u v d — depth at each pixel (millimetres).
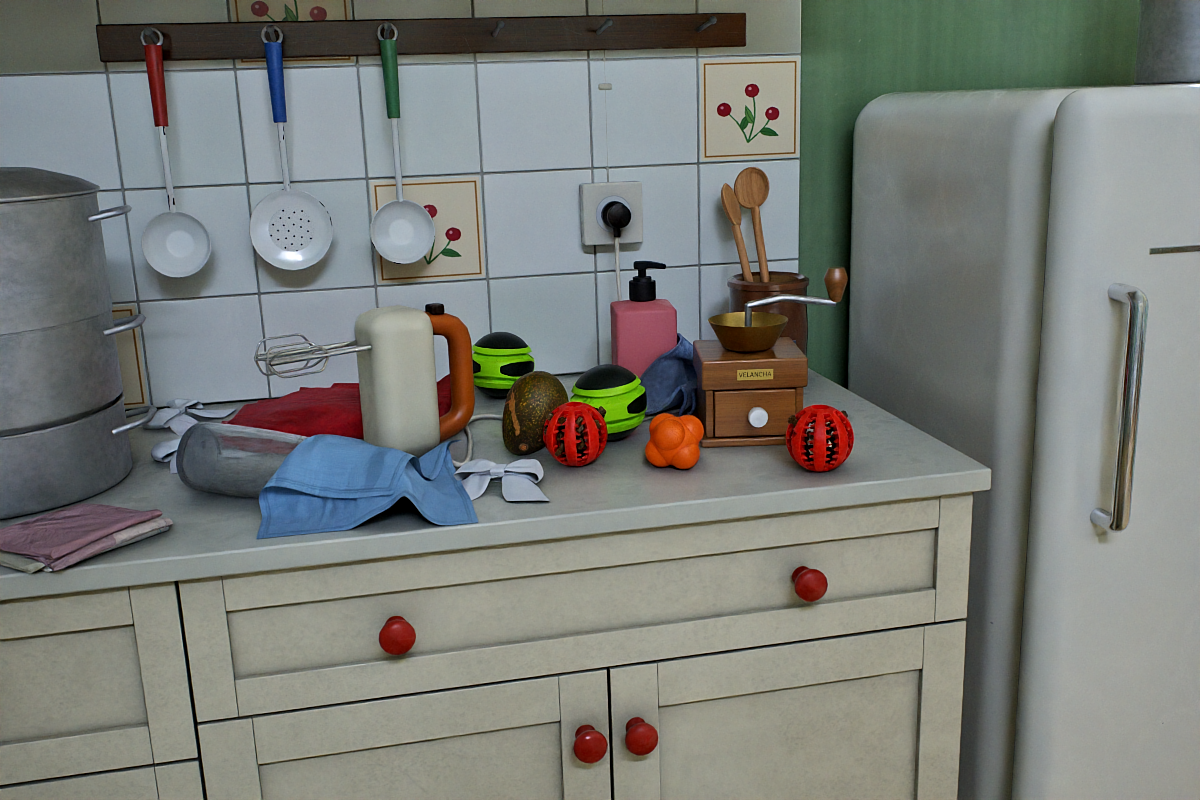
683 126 1616
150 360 1535
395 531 1081
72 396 1167
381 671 1120
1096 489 1220
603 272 1645
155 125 1405
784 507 1159
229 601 1070
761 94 1629
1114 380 1193
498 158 1571
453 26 1508
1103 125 1121
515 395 1277
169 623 1063
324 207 1486
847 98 1665
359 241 1558
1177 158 1147
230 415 1511
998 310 1281
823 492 1165
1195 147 1149
